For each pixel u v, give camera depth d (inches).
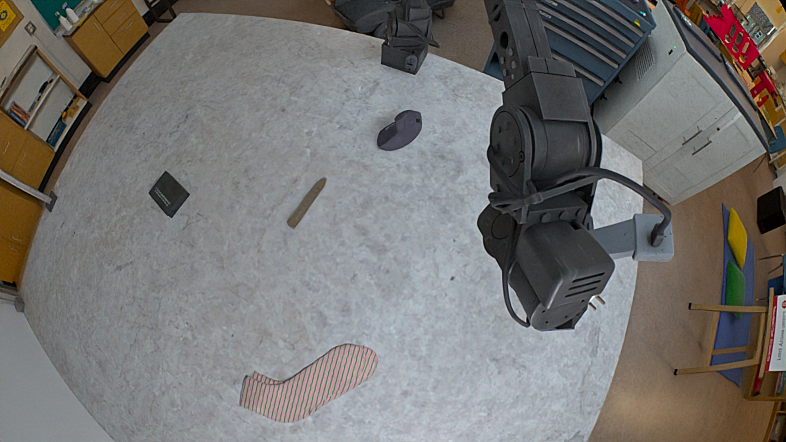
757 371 32.52
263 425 18.55
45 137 55.52
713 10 76.16
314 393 19.31
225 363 19.90
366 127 25.63
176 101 27.21
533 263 7.30
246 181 24.19
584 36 37.01
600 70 40.78
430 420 18.85
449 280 21.89
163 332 20.36
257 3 75.60
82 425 14.67
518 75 7.38
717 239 52.88
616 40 33.41
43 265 21.50
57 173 59.07
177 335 20.36
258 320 20.96
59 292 20.72
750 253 50.64
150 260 22.12
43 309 19.92
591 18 32.44
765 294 45.05
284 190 23.93
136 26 64.81
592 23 33.81
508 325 20.84
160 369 19.40
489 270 22.08
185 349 20.05
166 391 18.85
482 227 10.47
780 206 38.34
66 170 25.24
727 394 36.88
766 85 22.77
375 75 27.47
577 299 6.75
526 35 7.02
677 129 34.48
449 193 23.86
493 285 21.75
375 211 23.41
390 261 22.31
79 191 24.27
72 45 48.25
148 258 22.17
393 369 20.04
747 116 19.11
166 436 17.54
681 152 37.24
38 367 15.33
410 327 20.92
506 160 7.99
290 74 27.66
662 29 28.50
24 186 18.44
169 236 22.78
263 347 20.38
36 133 50.97
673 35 25.28
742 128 21.52
